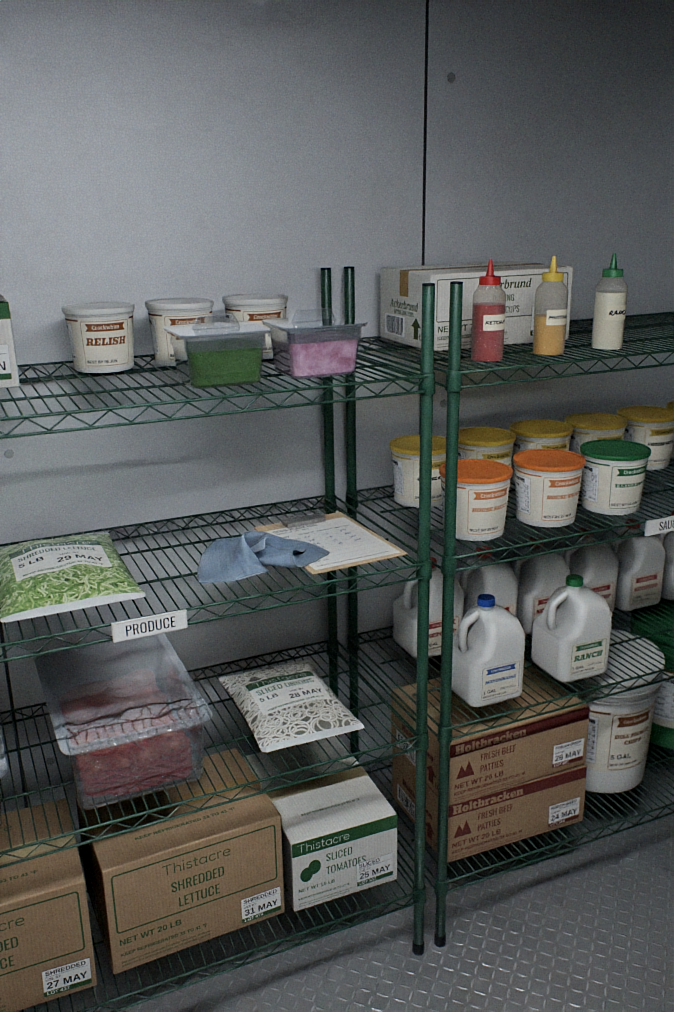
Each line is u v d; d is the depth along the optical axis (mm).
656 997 2149
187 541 2288
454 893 2469
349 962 2254
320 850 2123
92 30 1878
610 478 2166
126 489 2185
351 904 2436
